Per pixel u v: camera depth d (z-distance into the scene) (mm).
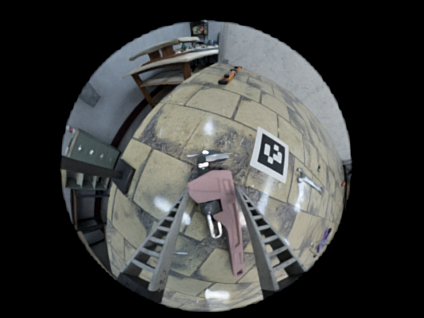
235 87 191
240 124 156
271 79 241
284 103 190
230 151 142
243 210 80
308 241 80
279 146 146
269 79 244
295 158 141
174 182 131
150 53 245
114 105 671
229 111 163
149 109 1266
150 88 1119
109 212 111
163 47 213
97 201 755
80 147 286
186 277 83
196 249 105
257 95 186
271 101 184
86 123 340
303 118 181
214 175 111
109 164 841
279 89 220
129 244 97
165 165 137
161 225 59
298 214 111
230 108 166
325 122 166
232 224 101
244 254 100
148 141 148
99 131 619
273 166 136
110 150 798
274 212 117
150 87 1102
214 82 196
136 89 864
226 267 93
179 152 142
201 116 159
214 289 69
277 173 133
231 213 105
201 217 120
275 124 160
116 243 90
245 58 197
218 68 237
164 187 129
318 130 178
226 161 139
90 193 606
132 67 470
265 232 51
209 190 108
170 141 147
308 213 107
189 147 144
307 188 124
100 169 70
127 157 141
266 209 120
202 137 148
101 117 553
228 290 65
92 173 55
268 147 145
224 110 164
